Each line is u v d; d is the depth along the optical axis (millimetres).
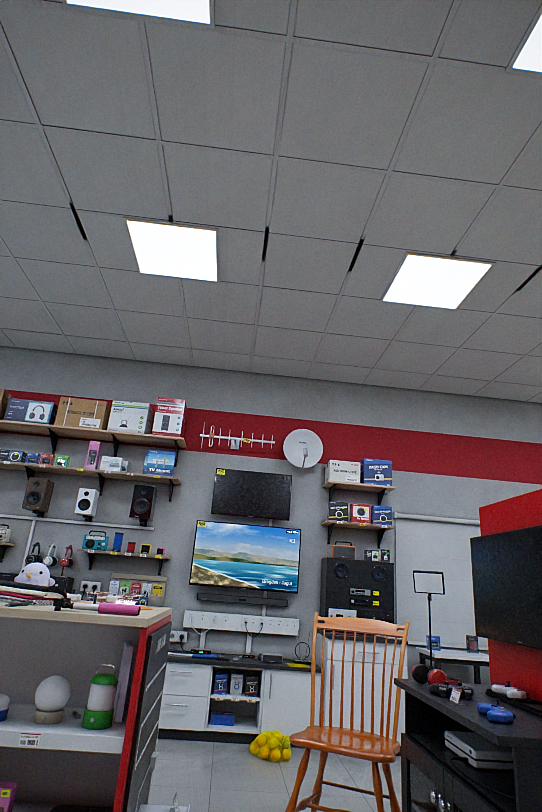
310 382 5227
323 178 2691
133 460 4784
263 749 3435
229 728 3747
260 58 2105
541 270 3281
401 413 5199
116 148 2607
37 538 4470
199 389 5090
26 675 1695
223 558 4453
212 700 4147
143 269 3593
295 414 5091
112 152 2634
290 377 5226
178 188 2842
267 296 3825
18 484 4614
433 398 5290
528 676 1929
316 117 2348
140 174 2763
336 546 4500
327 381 5248
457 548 4761
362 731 2605
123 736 1401
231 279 3648
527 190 2659
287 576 4449
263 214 2987
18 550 4423
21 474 4647
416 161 2541
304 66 2124
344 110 2303
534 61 2020
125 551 4499
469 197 2738
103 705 1469
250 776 3112
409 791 2009
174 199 2927
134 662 1736
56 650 1728
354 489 4825
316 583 4551
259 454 4915
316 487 4853
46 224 3225
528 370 4676
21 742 1354
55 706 1472
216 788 2889
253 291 3774
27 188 2932
